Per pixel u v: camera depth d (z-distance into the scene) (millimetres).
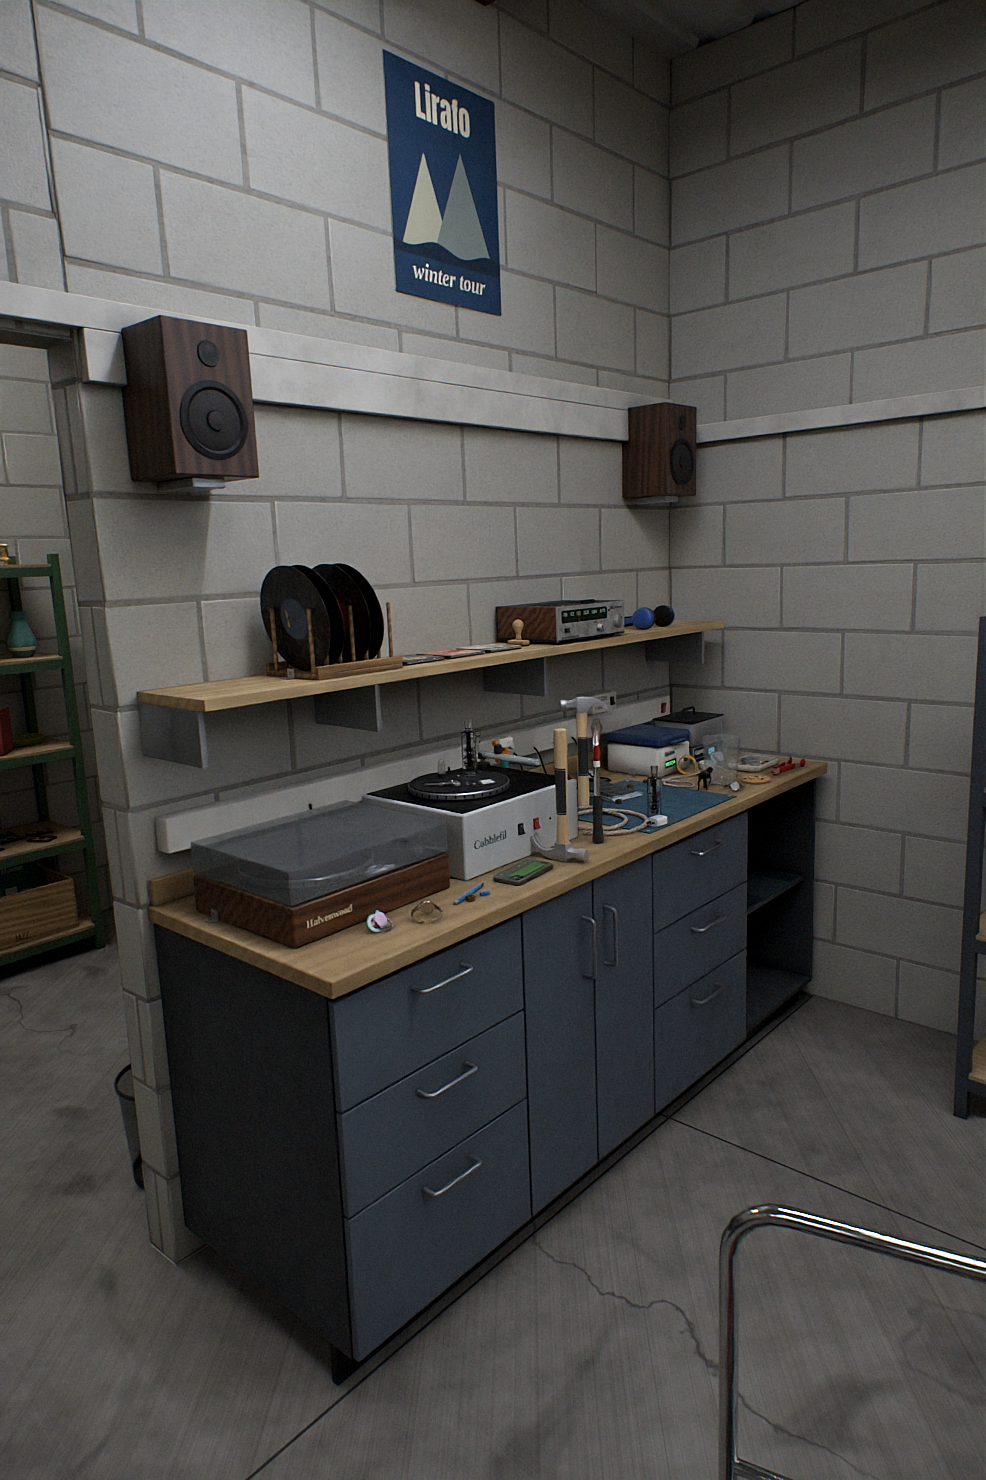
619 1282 2216
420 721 2765
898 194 2948
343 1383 1977
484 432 2847
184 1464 1818
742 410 3385
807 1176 2561
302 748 2458
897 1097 2908
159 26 2014
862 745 3296
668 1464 1779
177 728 2014
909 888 3269
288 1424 1890
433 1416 1894
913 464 3042
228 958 1989
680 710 3750
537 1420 1877
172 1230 2310
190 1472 1802
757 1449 1803
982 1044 2922
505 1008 2150
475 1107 2104
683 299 3465
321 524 2436
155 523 2105
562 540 3171
